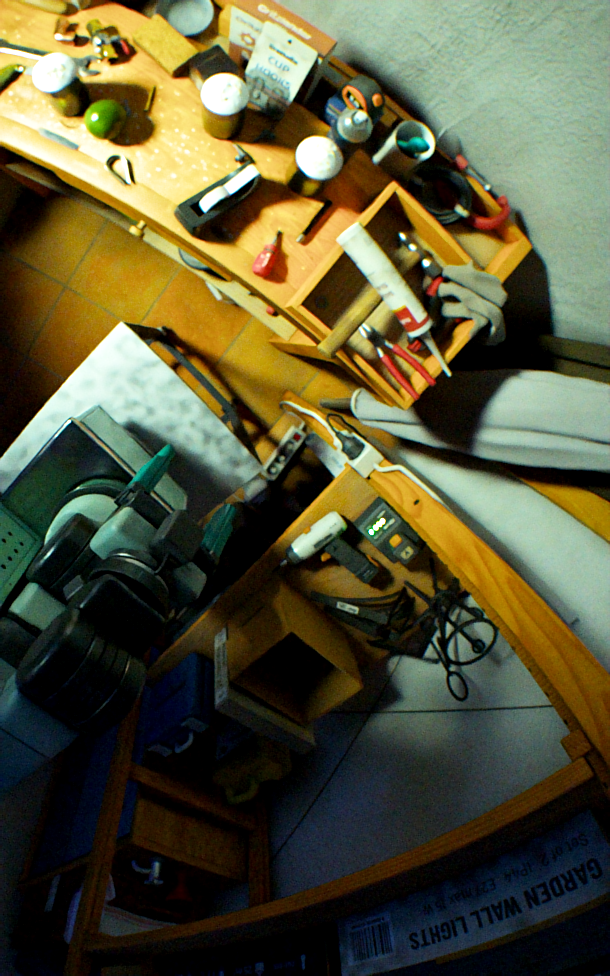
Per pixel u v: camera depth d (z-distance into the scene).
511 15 0.173
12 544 0.669
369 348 0.679
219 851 1.039
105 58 0.429
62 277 1.372
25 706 0.297
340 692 0.871
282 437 1.407
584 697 0.232
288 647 1.049
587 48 0.150
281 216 0.581
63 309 1.442
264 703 0.903
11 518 0.704
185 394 0.784
